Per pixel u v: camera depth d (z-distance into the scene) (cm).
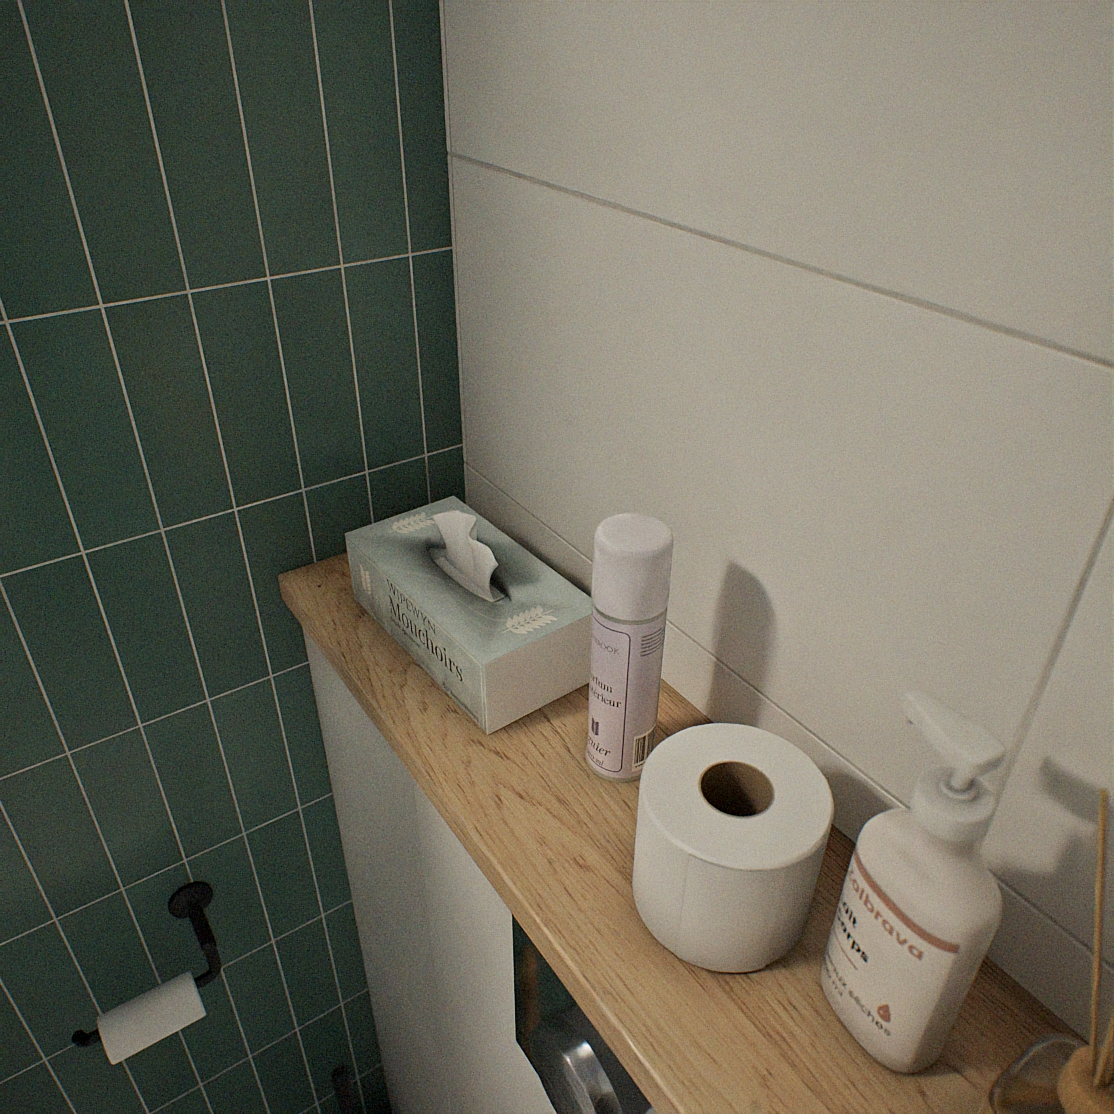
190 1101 118.4
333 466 87.0
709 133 53.5
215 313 74.2
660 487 68.2
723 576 65.2
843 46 44.6
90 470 74.3
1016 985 53.6
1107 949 47.9
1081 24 35.8
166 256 70.2
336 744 96.8
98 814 90.1
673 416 64.3
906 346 46.9
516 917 60.0
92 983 99.7
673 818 51.6
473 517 74.4
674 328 61.4
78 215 65.6
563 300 71.2
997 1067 49.6
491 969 74.1
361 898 112.0
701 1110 47.7
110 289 69.0
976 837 41.5
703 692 71.8
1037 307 40.6
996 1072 49.4
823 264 49.6
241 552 85.7
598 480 75.0
